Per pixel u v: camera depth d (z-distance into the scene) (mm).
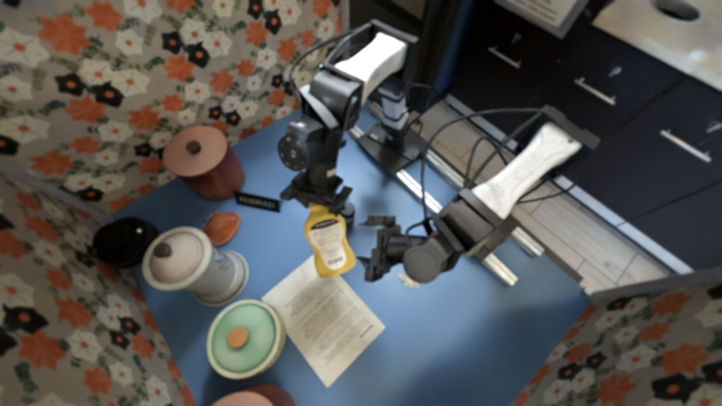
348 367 725
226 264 719
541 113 449
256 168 982
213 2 670
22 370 398
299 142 402
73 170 731
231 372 608
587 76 1326
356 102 432
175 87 750
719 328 450
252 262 838
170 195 929
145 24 616
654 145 1291
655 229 1511
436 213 882
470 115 490
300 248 860
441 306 795
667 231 1472
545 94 1519
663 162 1305
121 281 747
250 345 616
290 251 855
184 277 590
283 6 786
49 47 546
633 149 1364
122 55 628
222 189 867
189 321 764
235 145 1023
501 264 821
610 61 1229
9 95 557
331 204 503
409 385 711
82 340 519
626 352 556
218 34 727
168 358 706
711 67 1023
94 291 632
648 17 1150
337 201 512
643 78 1181
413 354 741
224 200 925
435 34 1625
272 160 998
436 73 1836
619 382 510
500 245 878
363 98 469
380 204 931
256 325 636
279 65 912
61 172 716
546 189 1888
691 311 519
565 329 776
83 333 531
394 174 960
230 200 926
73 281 596
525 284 827
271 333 637
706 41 1089
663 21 1140
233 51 783
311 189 505
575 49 1298
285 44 873
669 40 1087
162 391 612
